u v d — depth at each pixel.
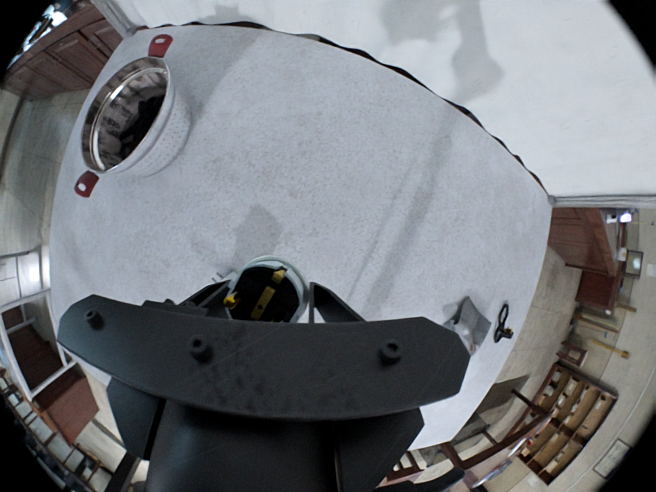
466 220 0.467
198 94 0.334
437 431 0.556
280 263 0.102
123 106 0.256
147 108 0.287
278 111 0.371
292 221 0.397
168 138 0.280
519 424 2.122
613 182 0.231
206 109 0.343
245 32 0.330
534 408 1.339
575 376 1.537
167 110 0.234
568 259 1.564
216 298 0.082
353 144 0.403
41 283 0.715
